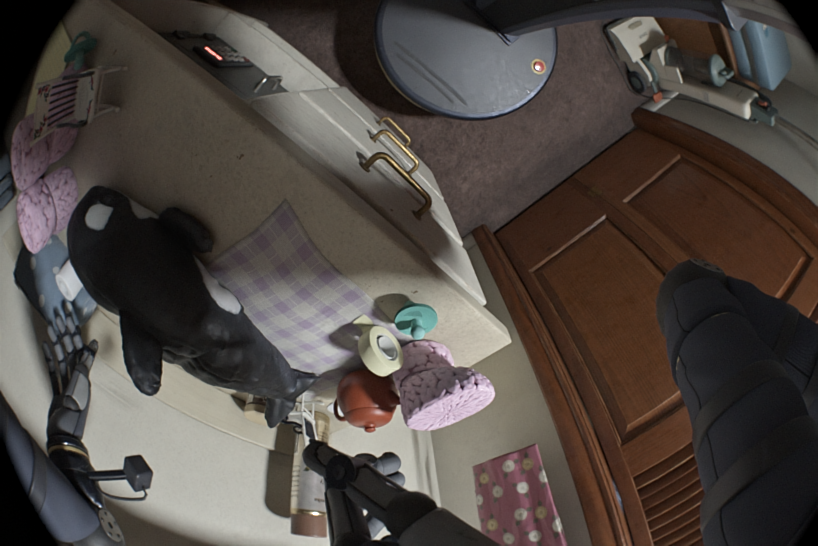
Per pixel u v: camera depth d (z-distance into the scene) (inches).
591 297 30.16
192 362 8.38
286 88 21.50
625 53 26.27
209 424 13.44
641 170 32.51
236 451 14.23
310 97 13.44
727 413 2.56
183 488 9.32
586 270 32.52
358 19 25.05
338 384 14.39
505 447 25.07
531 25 15.76
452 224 22.65
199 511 9.12
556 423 22.49
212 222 8.33
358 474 3.79
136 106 4.55
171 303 6.96
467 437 28.69
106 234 5.17
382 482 3.75
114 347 9.73
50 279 4.61
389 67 23.10
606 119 36.72
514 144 39.65
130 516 4.78
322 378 15.27
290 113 9.73
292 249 9.65
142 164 6.03
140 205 6.80
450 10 19.26
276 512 13.30
